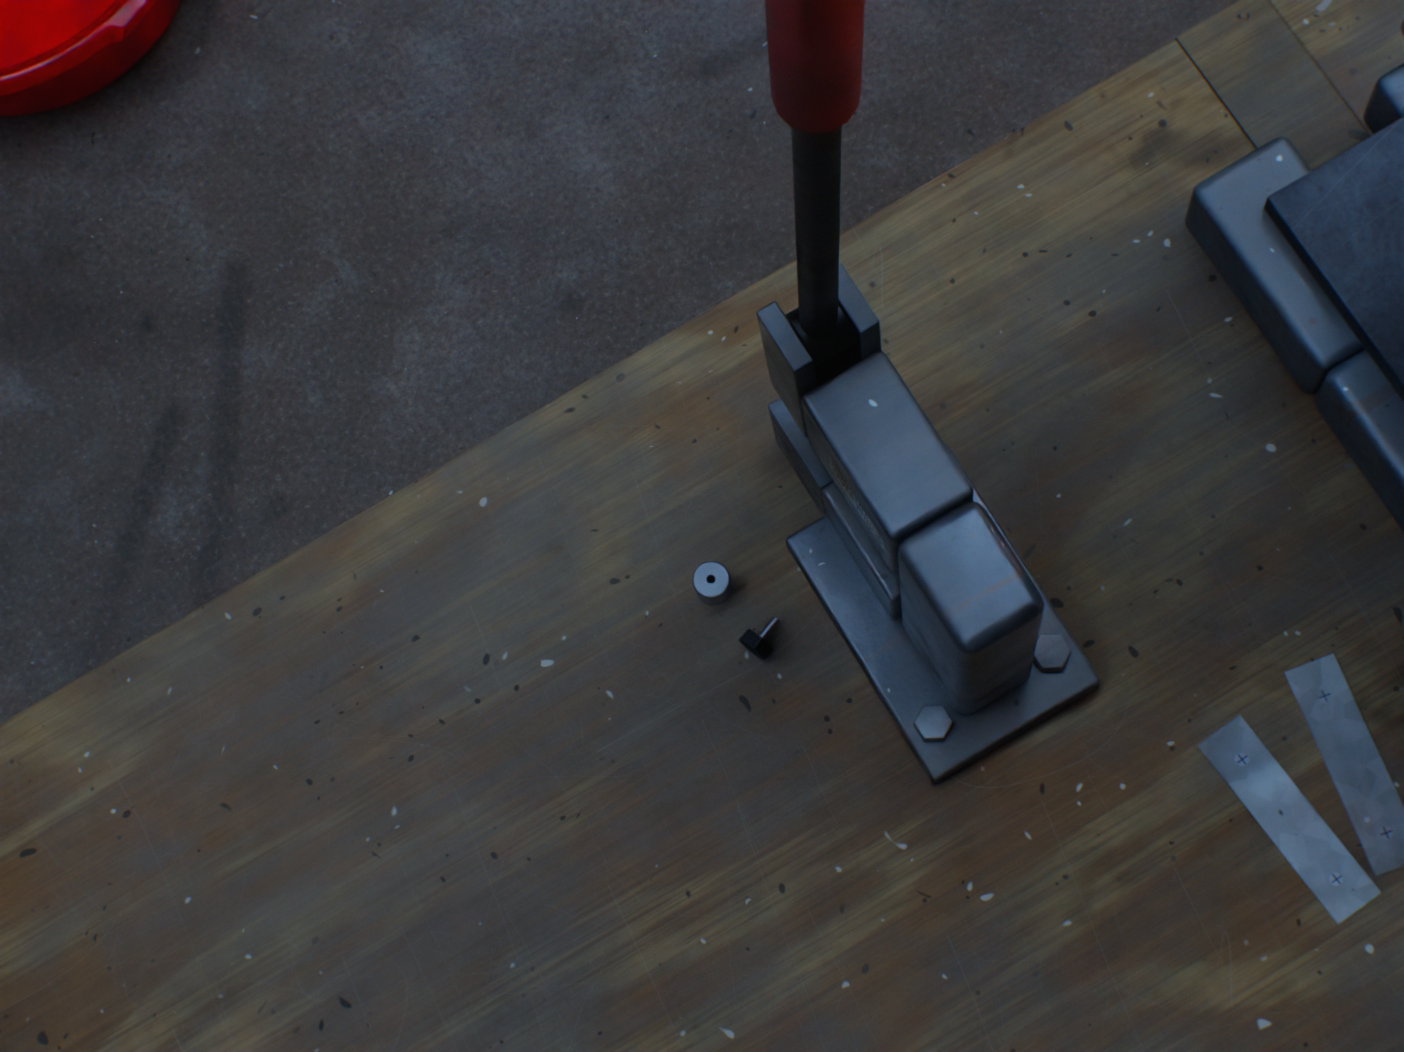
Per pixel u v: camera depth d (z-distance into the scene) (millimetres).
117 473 1959
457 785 954
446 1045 926
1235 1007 897
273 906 949
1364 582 936
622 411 991
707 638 960
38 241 2026
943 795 932
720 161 1975
